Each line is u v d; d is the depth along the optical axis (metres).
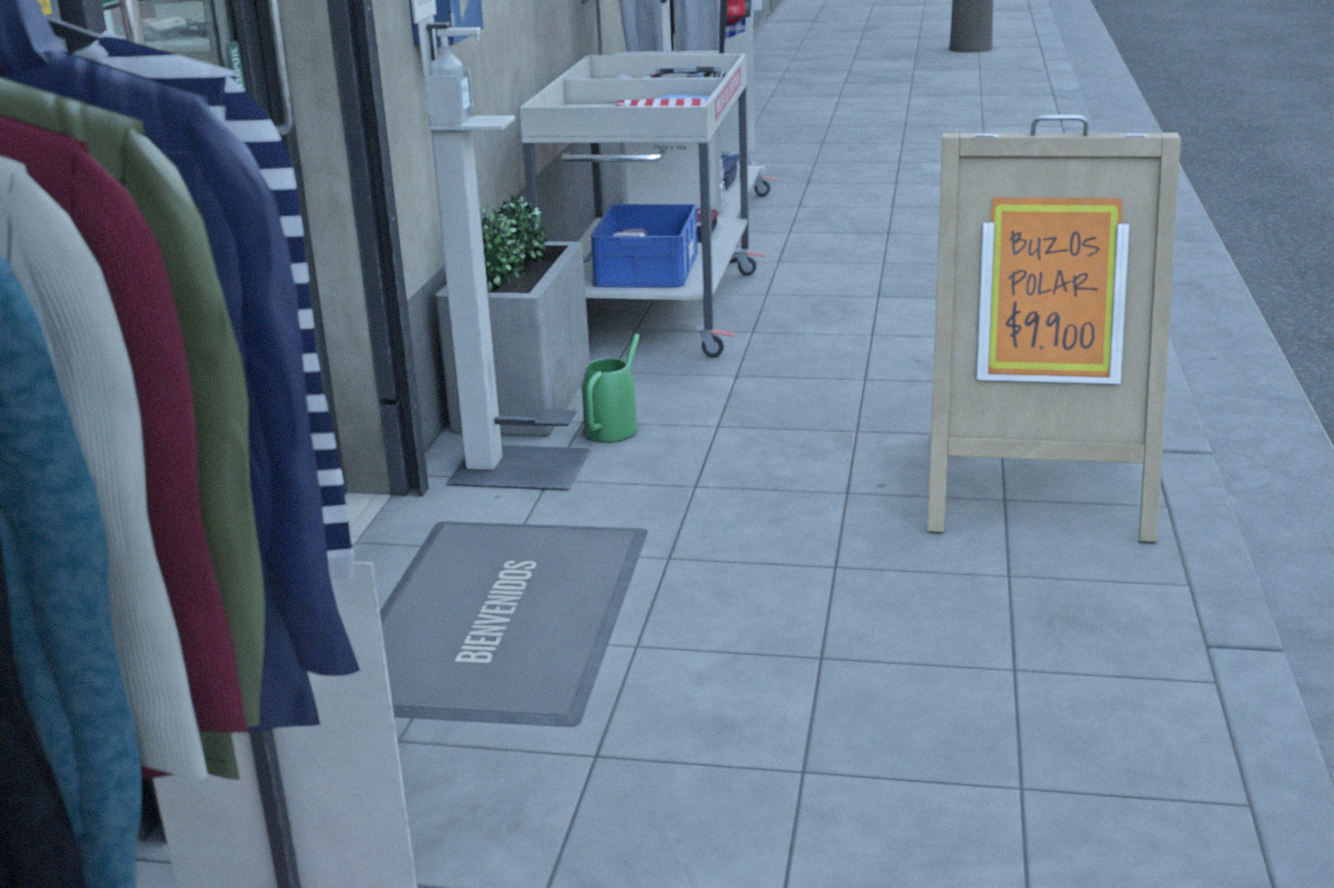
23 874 1.157
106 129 1.275
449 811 2.736
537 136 4.595
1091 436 3.563
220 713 1.421
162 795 2.160
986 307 3.559
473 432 4.028
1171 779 2.740
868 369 4.672
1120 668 3.081
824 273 5.579
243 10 3.373
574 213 5.828
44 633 1.168
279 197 1.506
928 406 4.382
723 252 5.137
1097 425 3.558
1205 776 2.745
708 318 4.742
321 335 3.787
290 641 1.618
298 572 1.561
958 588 3.406
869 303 5.246
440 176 3.744
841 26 10.939
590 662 3.169
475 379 3.961
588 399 4.109
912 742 2.875
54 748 1.212
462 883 2.556
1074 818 2.650
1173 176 3.446
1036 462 4.002
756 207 6.465
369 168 3.619
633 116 4.516
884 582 3.444
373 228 3.660
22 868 1.153
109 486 1.217
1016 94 8.453
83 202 1.215
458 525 3.778
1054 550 3.553
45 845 1.144
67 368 1.190
